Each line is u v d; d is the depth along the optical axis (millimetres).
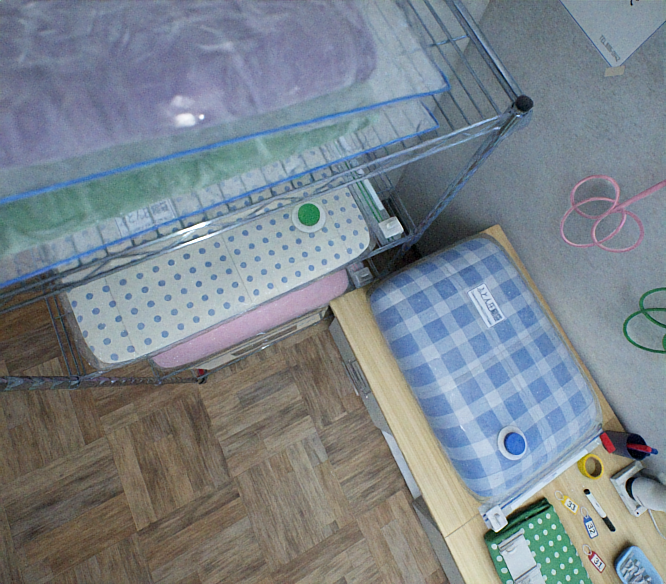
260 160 358
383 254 1986
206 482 1560
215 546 1501
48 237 312
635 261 895
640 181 810
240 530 1530
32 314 1639
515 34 940
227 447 1609
